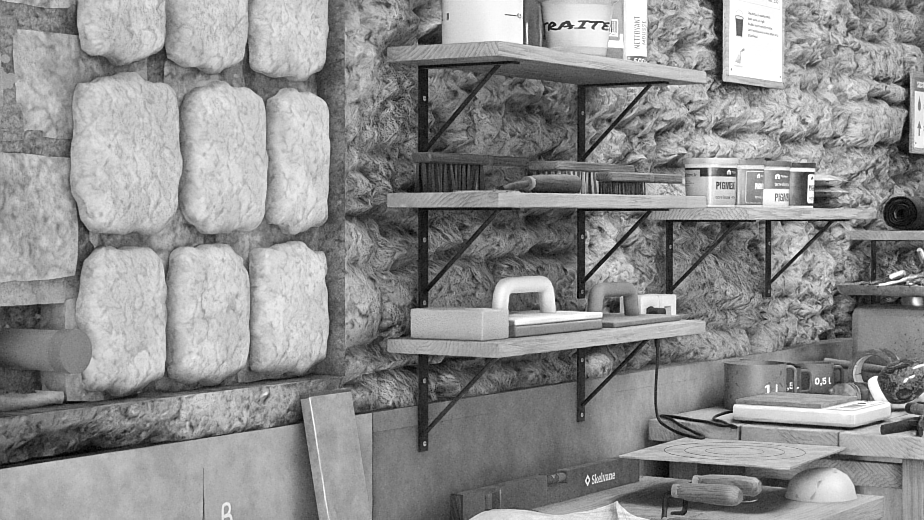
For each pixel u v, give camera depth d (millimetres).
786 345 4211
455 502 2927
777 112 4105
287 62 2652
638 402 3543
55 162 2318
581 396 3345
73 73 2341
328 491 2648
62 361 2231
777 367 3695
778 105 4127
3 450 2231
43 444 2313
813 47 4310
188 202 2498
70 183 2335
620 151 3583
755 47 3945
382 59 2854
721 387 3853
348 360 2780
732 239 4031
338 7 2745
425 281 2920
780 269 4175
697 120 3827
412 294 2913
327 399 2684
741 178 3618
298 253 2687
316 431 2650
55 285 2329
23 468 2218
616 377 3466
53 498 2260
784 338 4138
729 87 3938
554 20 2978
